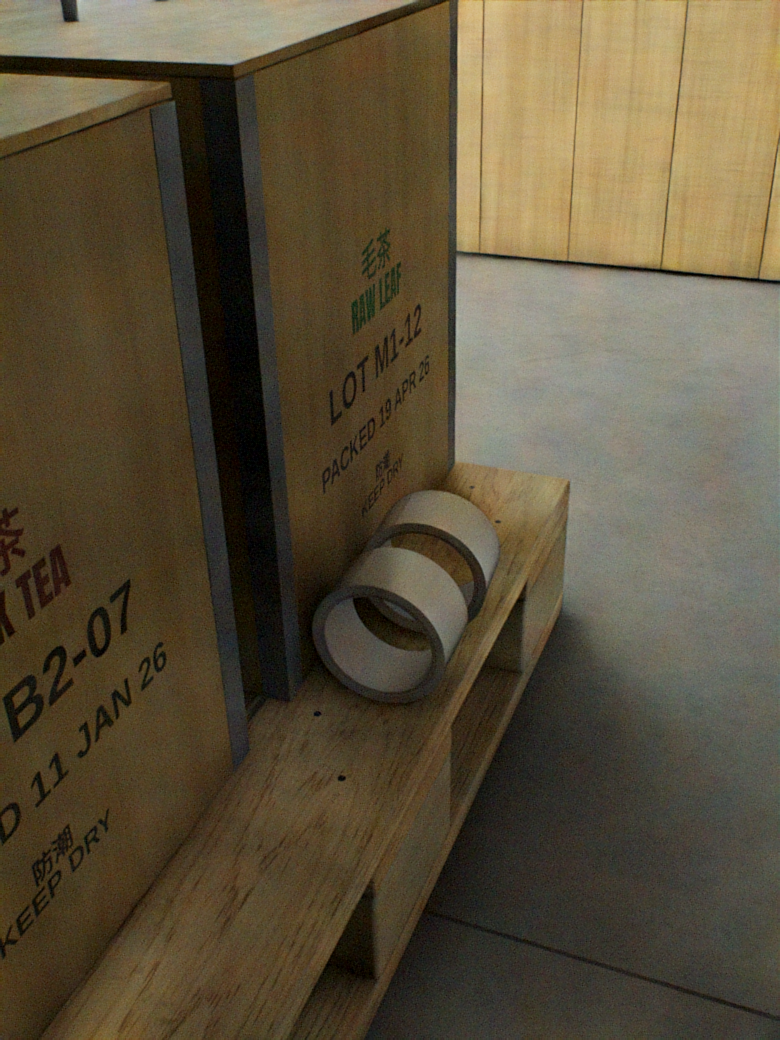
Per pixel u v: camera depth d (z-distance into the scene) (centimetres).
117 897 59.5
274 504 68.3
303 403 70.1
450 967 74.8
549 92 186.0
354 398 78.0
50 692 50.6
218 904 61.7
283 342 65.9
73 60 58.3
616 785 88.9
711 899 79.1
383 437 85.1
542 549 95.9
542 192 194.5
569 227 196.1
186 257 54.9
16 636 47.7
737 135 179.0
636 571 115.0
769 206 190.7
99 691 54.4
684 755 91.7
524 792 88.5
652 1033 70.3
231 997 56.7
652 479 131.6
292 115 62.2
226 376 64.7
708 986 73.1
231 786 69.5
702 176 183.9
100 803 56.3
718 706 96.8
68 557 50.2
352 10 72.8
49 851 52.7
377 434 83.7
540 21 181.1
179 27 67.4
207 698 65.2
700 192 185.3
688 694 98.2
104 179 47.9
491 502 99.0
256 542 70.1
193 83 56.6
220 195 59.1
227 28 66.6
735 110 177.3
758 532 121.0
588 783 89.2
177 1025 55.4
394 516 80.2
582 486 130.5
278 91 60.2
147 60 56.9
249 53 58.1
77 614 51.6
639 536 120.8
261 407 64.8
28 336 45.1
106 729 55.6
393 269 81.0
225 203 59.2
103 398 50.6
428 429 95.5
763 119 176.5
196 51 59.0
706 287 188.0
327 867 63.8
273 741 73.0
